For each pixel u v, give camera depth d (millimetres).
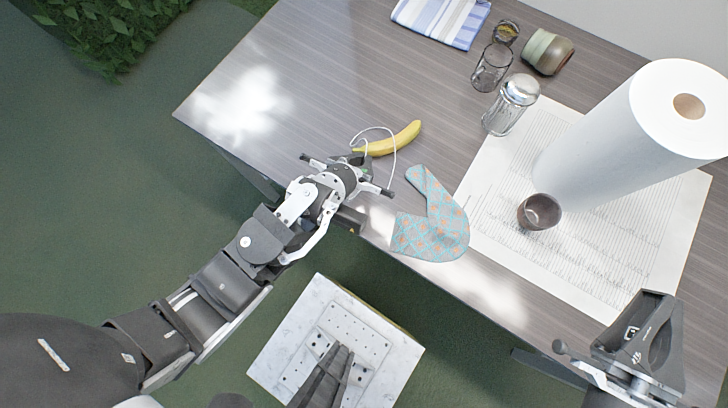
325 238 1385
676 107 465
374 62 795
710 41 696
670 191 691
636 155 453
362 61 796
